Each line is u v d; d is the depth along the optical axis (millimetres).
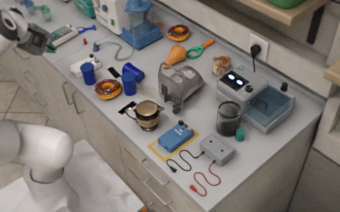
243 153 1253
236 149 1265
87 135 1906
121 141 1519
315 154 1566
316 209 1749
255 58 1534
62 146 986
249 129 1323
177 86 1329
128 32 1659
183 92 1360
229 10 1487
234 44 1590
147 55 1633
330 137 1382
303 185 1734
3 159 873
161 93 1417
